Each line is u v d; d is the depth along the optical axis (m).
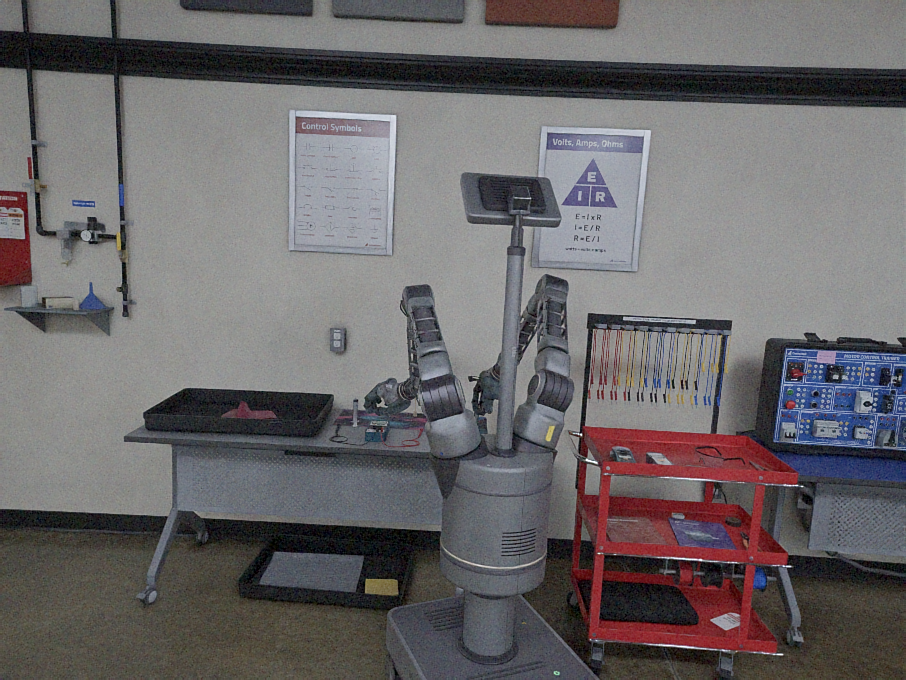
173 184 3.250
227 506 2.954
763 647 2.533
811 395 2.958
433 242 3.252
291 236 3.257
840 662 2.749
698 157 3.151
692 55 3.082
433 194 3.216
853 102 3.080
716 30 3.062
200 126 3.203
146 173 3.246
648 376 3.322
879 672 2.704
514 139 3.164
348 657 2.599
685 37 3.071
